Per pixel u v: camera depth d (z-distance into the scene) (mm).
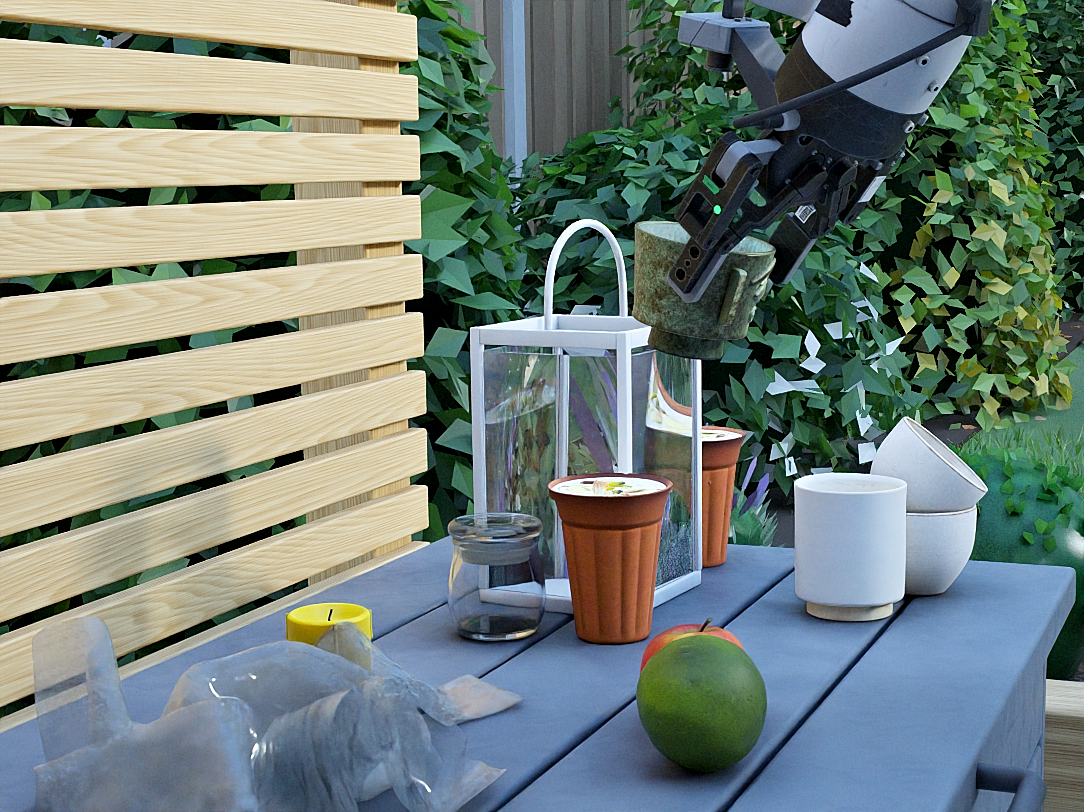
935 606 1294
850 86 811
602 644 1208
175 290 1352
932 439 1364
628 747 990
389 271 1671
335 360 1584
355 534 1629
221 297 1410
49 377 1222
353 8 1588
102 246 1267
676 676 919
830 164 919
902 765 950
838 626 1243
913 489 1295
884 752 972
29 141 1188
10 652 1189
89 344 1257
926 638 1207
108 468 1281
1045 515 1721
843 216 980
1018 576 1383
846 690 1090
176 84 1343
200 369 1388
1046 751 1552
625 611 1200
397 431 1741
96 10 1249
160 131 1326
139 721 1052
